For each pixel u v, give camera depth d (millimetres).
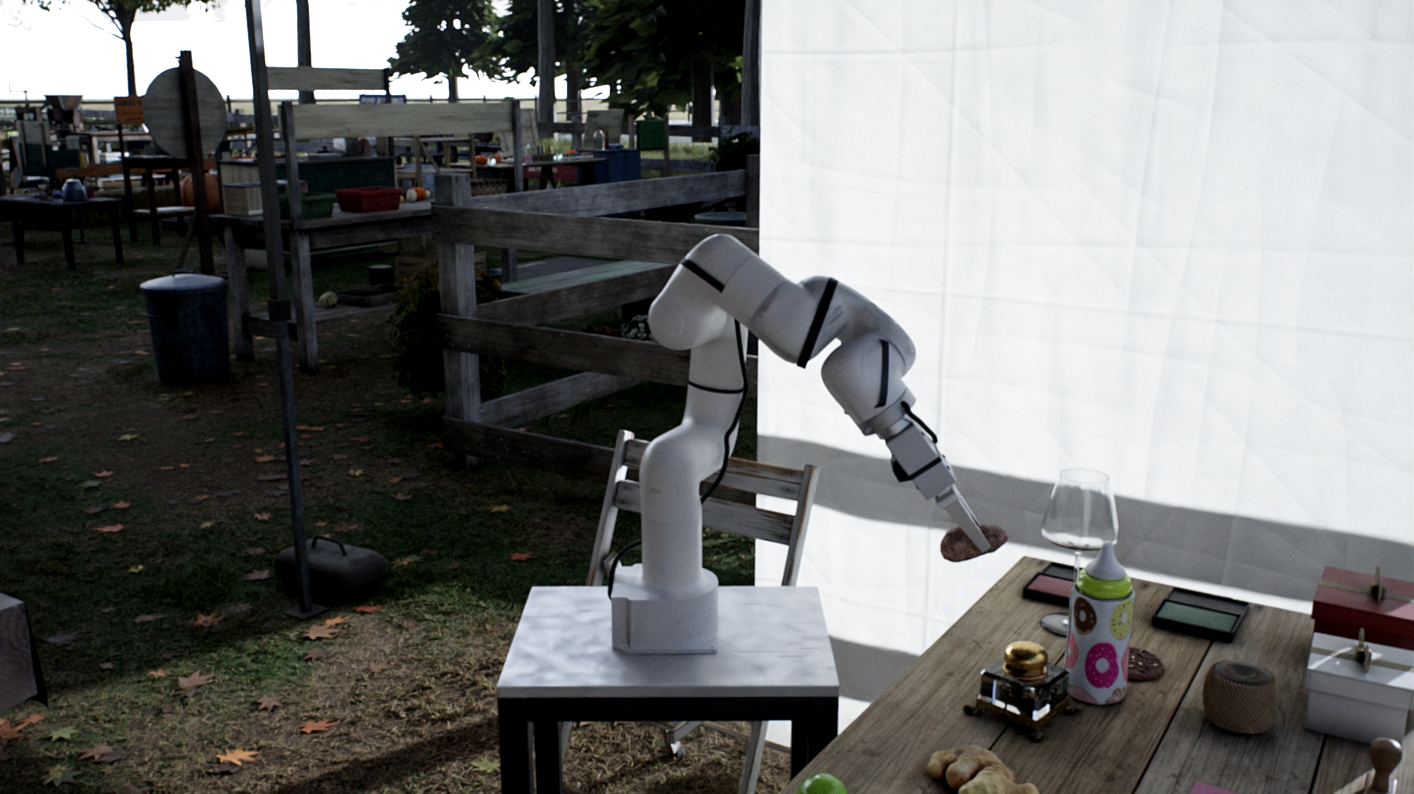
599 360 4358
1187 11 2007
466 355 4772
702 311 1503
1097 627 1491
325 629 3422
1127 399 2196
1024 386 2300
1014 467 2344
